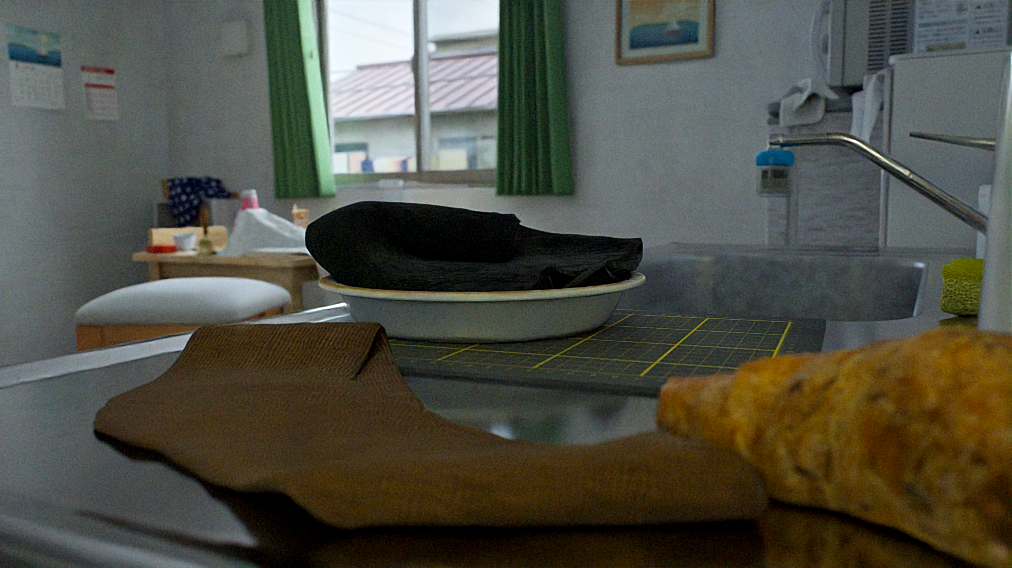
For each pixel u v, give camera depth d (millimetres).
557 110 3251
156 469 244
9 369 373
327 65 3990
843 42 1581
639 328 482
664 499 190
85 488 229
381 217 478
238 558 175
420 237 485
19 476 239
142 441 261
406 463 199
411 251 510
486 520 193
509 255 493
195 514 209
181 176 4418
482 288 461
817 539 190
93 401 328
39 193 3810
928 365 182
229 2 4130
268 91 4066
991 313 276
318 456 245
